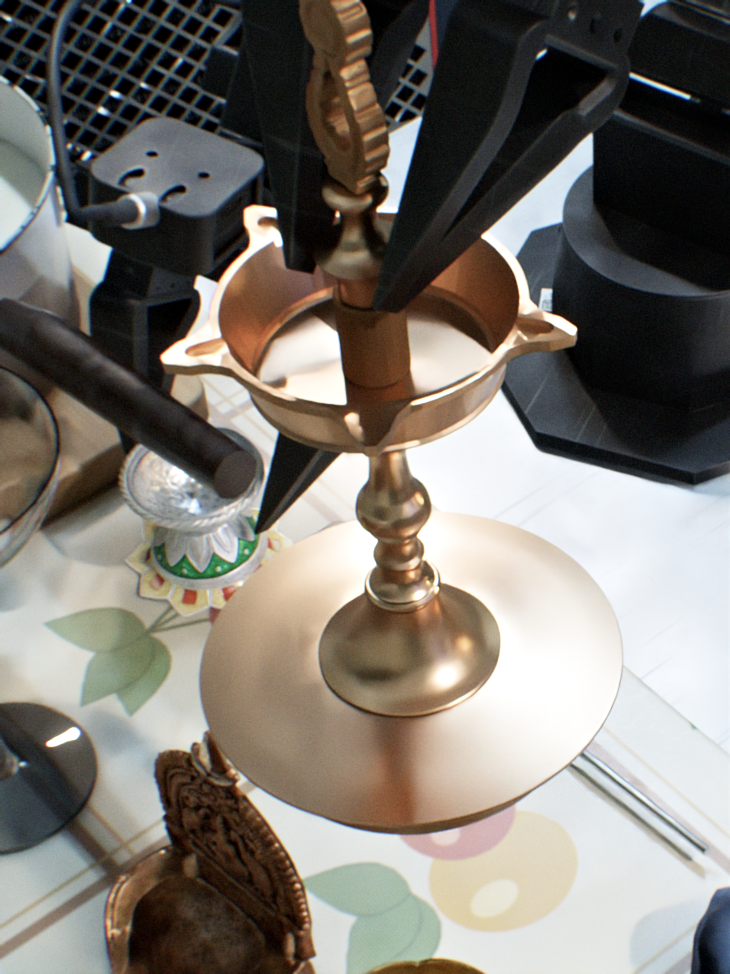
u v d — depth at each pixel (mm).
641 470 1190
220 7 2073
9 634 906
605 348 1195
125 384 814
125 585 923
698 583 1140
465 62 515
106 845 840
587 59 536
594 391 1217
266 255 589
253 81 546
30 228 911
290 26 536
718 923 786
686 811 849
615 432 1197
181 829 785
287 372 583
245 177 791
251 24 541
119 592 921
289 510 950
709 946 783
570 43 523
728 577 1142
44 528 944
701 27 1126
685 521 1167
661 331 1173
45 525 945
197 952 784
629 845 839
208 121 2172
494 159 546
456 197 531
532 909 821
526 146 544
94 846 839
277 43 540
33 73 2052
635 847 839
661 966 805
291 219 554
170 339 919
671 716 879
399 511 609
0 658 898
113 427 957
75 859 836
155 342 920
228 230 796
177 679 891
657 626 1121
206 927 789
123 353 892
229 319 575
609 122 1162
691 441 1192
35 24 1998
